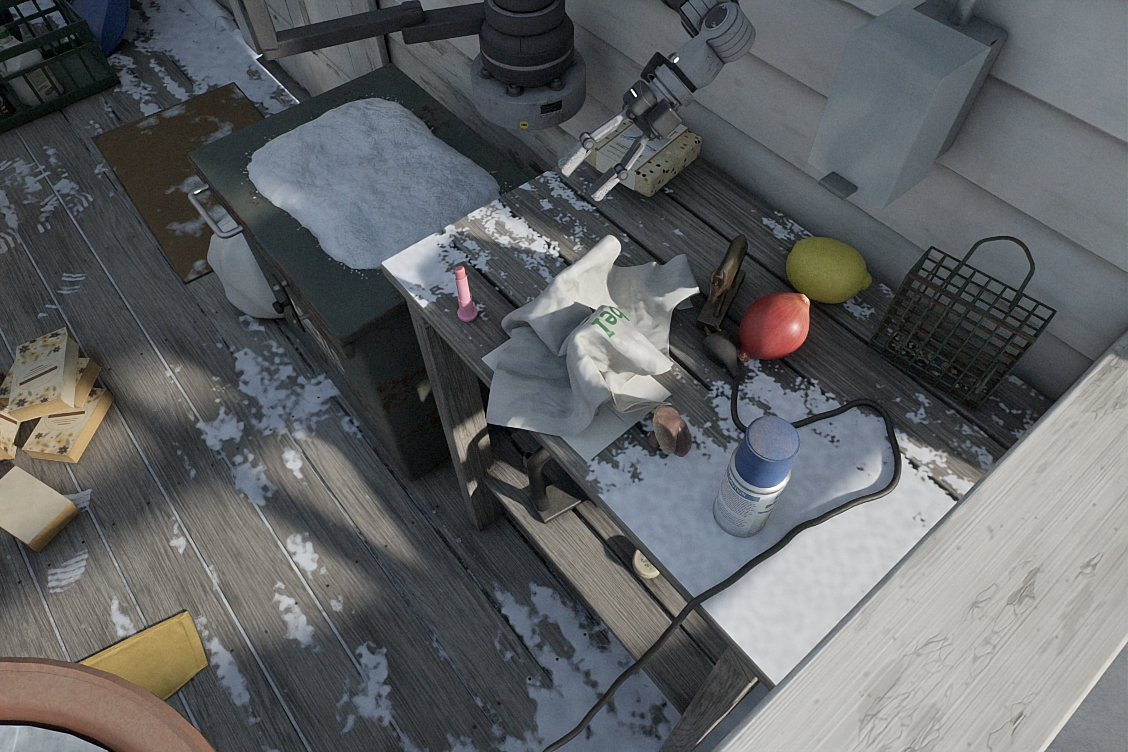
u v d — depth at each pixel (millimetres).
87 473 1626
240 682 1375
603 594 1247
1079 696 499
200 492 1598
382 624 1435
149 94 2412
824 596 679
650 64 783
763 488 629
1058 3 611
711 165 1020
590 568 1273
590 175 1010
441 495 1590
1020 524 569
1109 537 563
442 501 1582
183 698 1364
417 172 1260
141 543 1532
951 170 762
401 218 1205
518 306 883
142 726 426
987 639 520
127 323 1866
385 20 978
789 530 716
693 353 838
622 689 1363
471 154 1334
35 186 2160
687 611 671
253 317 1846
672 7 758
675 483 745
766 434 605
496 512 1530
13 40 2233
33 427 1694
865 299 881
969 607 533
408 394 1326
